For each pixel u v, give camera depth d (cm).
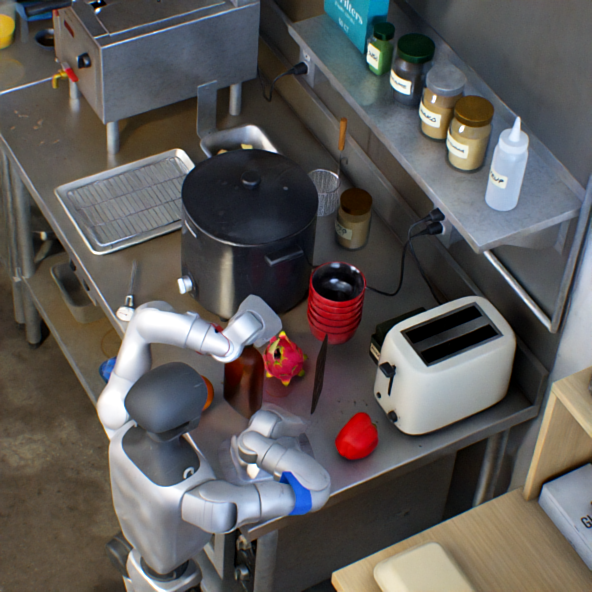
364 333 336.2
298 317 338.0
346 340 329.5
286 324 336.4
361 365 329.9
